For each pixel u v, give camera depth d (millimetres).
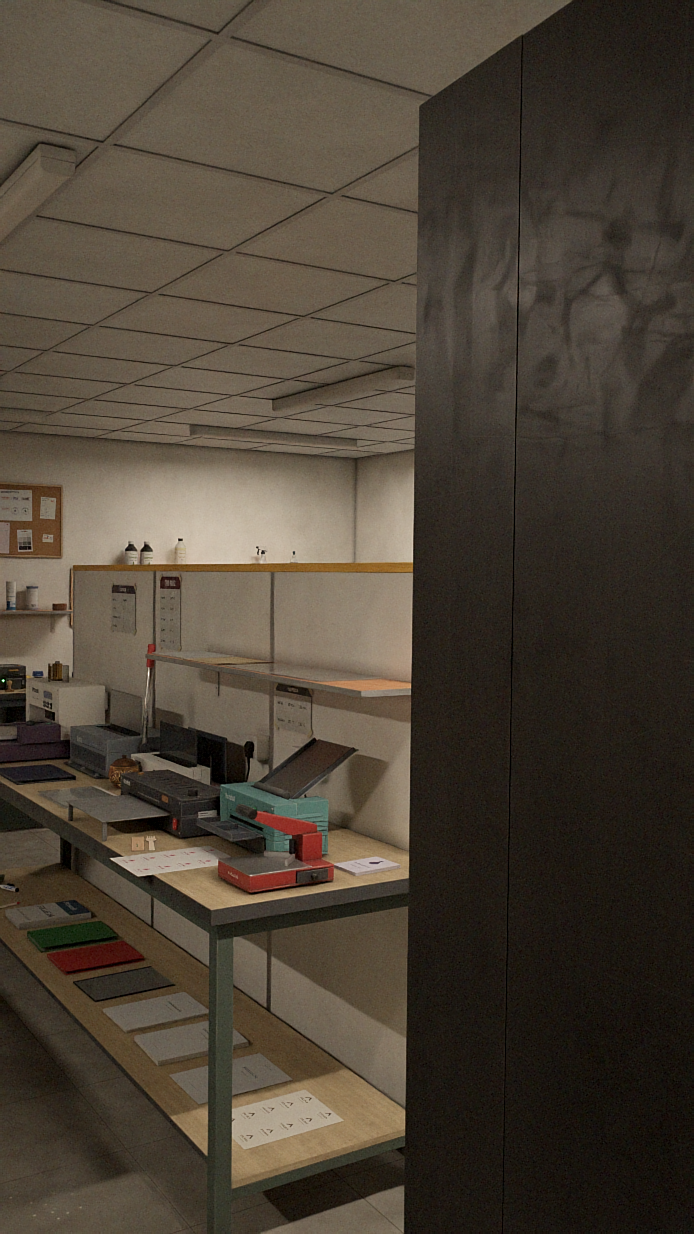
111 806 3431
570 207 591
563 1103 599
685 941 520
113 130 2440
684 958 520
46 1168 3107
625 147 553
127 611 5020
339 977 3495
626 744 554
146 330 4435
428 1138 719
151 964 4170
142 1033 3542
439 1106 708
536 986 619
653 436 537
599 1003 573
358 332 4424
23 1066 3748
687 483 517
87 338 4599
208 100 2280
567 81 593
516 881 635
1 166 2664
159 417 6884
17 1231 2808
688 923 518
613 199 561
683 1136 521
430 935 716
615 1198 563
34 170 2549
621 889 558
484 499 662
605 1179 569
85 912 4712
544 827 612
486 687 660
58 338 4606
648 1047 542
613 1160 564
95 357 4975
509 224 639
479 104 665
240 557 8593
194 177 2722
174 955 4272
